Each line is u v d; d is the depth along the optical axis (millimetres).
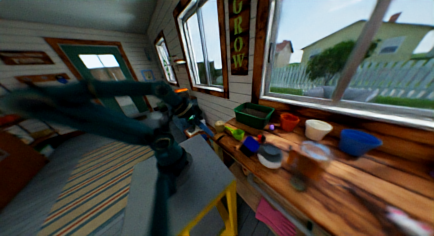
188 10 1154
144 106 3229
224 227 689
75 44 2072
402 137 397
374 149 456
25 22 1692
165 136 303
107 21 1961
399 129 395
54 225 926
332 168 397
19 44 1707
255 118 632
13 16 1559
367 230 251
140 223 285
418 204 284
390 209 257
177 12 1225
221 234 695
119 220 918
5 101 144
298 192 336
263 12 580
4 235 898
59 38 1925
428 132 355
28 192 1240
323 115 554
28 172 1378
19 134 1717
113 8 1609
